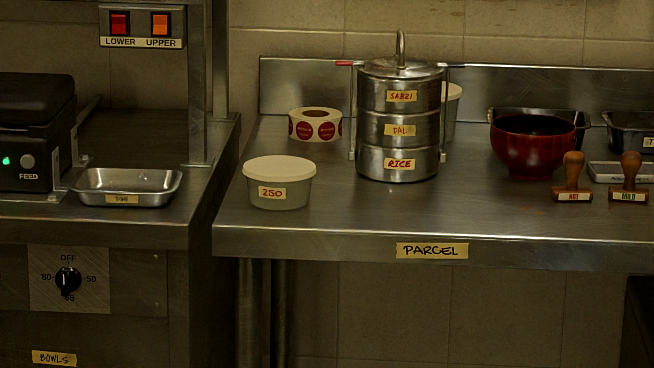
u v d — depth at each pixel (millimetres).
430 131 2150
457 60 2497
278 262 2540
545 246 1953
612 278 2596
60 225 1990
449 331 2647
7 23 2530
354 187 2140
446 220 2009
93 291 2037
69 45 2534
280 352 2590
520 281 2609
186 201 2065
